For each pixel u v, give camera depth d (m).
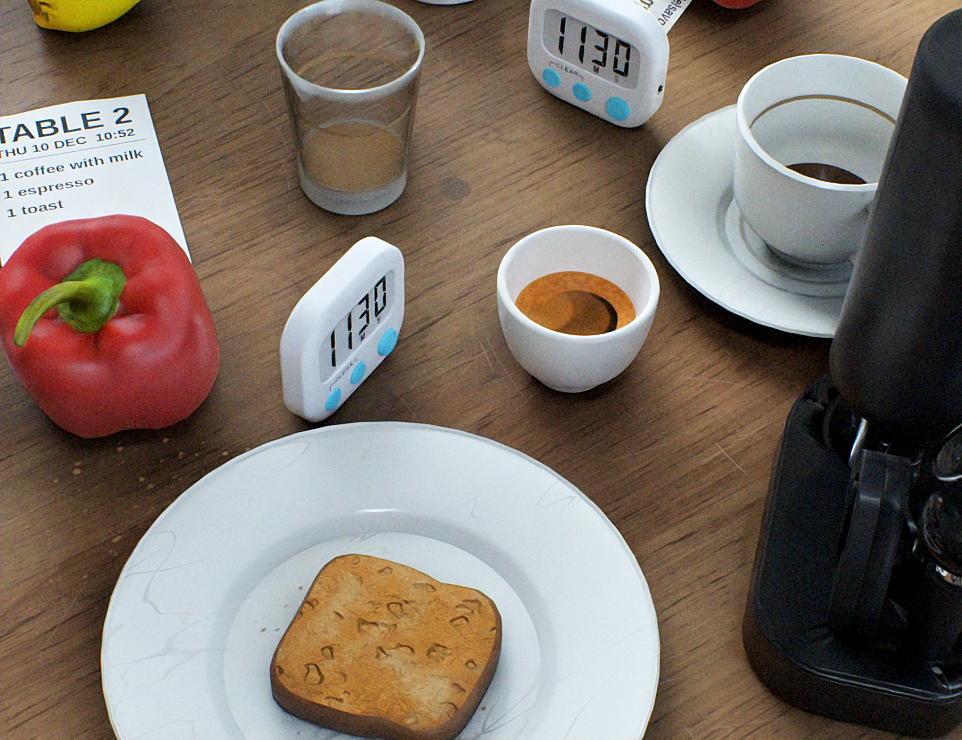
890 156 0.605
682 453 0.743
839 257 0.778
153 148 0.843
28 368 0.686
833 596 0.655
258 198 0.826
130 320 0.693
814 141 0.824
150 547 0.681
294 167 0.839
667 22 0.908
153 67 0.879
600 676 0.659
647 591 0.675
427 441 0.718
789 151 0.824
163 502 0.718
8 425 0.740
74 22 0.875
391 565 0.682
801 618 0.665
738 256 0.807
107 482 0.724
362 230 0.816
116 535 0.708
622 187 0.839
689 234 0.803
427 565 0.699
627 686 0.653
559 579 0.688
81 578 0.695
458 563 0.700
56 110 0.855
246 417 0.747
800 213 0.761
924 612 0.641
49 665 0.671
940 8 0.928
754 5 0.925
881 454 0.662
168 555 0.681
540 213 0.826
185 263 0.712
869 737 0.664
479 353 0.773
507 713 0.660
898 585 0.676
